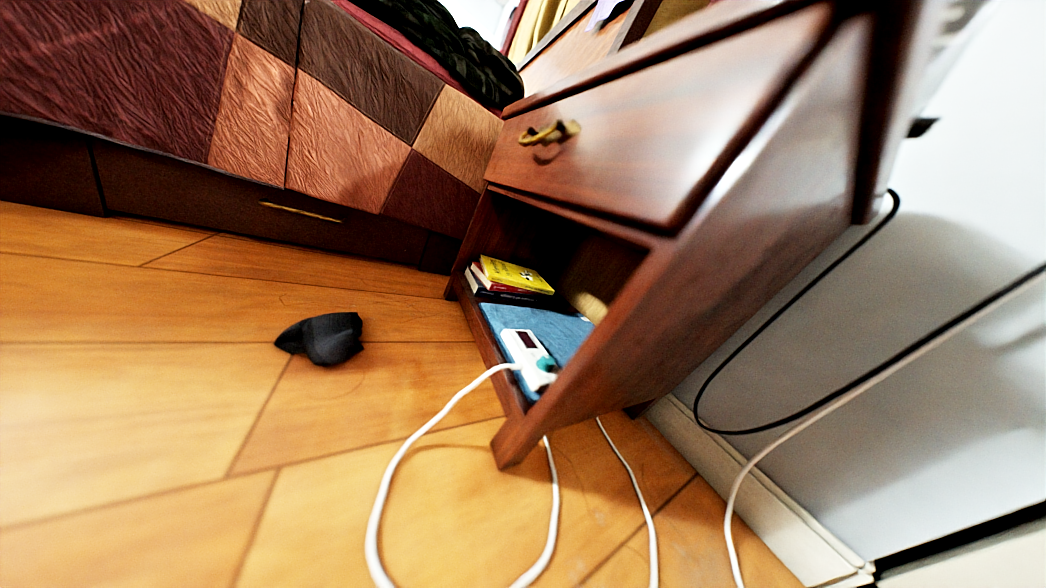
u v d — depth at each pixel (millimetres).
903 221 308
